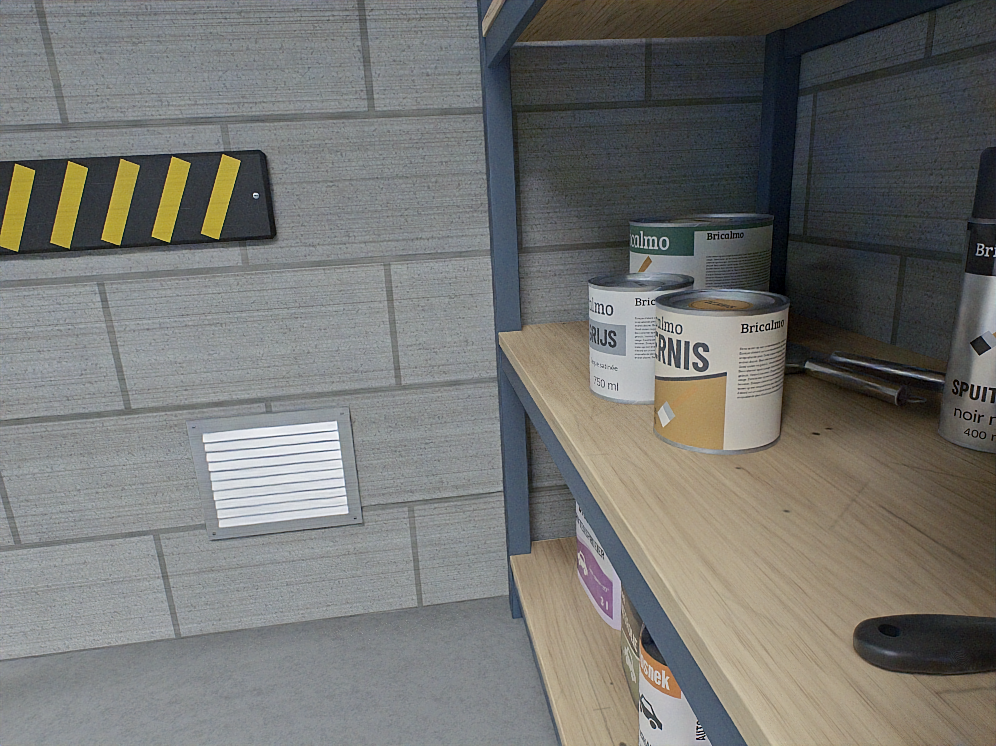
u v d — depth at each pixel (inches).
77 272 36.45
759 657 11.66
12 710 37.93
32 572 40.70
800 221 37.86
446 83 36.46
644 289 23.61
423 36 35.67
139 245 36.00
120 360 38.03
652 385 24.63
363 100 36.11
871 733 9.99
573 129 38.05
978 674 11.02
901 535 15.23
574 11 29.63
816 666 11.38
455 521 43.77
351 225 37.79
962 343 19.27
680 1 28.89
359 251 38.24
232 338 38.57
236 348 38.76
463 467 42.80
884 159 30.86
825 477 18.27
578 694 30.57
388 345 39.96
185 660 41.28
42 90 33.89
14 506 39.45
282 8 34.39
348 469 41.41
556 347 34.03
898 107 29.72
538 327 38.90
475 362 41.01
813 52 35.35
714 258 29.68
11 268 35.94
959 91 26.44
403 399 41.01
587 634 34.56
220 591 42.79
